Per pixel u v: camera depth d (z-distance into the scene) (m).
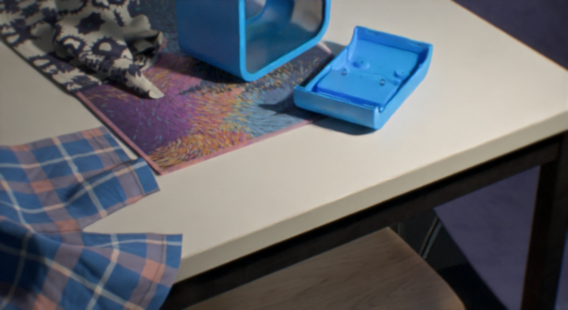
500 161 1.452
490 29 1.590
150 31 1.529
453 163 1.383
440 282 1.924
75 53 1.500
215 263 1.261
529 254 1.597
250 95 1.458
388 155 1.373
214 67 1.506
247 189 1.322
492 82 1.492
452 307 1.889
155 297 1.213
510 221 1.991
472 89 1.479
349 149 1.381
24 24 1.575
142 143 1.381
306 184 1.330
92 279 1.192
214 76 1.490
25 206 1.285
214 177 1.338
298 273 1.950
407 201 1.398
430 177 1.374
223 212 1.291
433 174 1.374
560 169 1.510
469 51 1.547
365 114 1.382
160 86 1.472
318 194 1.317
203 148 1.374
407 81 1.448
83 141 1.384
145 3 1.627
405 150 1.381
